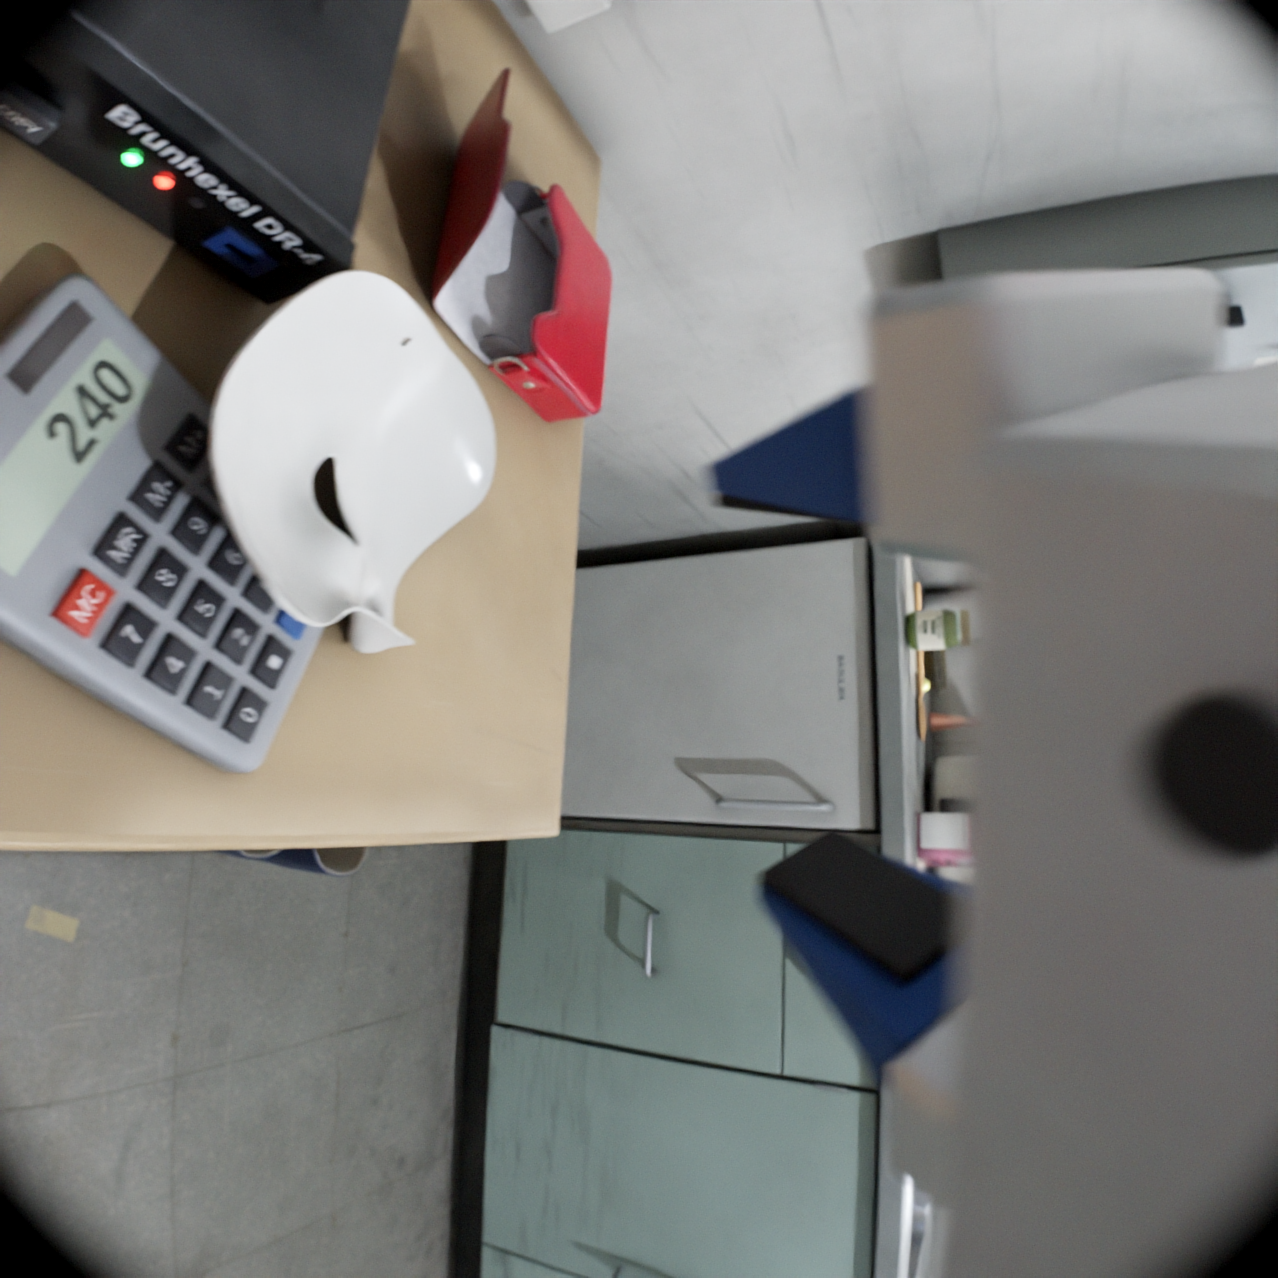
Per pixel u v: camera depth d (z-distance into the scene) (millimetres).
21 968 750
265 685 263
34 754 200
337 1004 1170
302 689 293
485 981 1457
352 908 1220
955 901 92
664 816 1310
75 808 210
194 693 234
